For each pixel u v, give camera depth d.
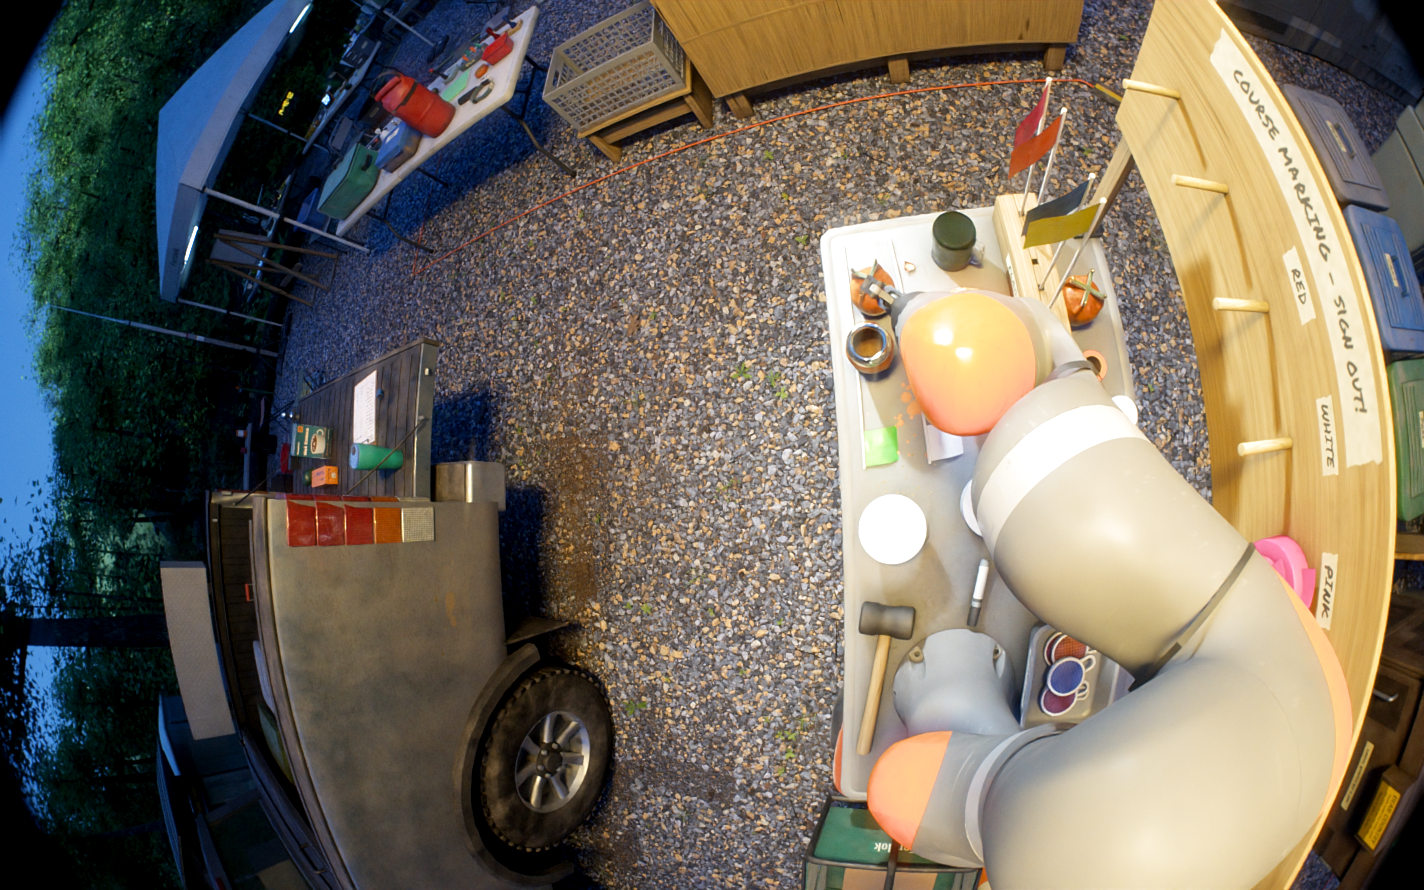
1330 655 0.067
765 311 1.771
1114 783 0.098
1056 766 0.130
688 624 1.762
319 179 5.047
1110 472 0.193
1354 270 0.102
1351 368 0.126
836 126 1.717
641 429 1.947
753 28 1.345
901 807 0.361
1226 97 0.192
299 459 1.880
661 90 1.693
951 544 0.775
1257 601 0.113
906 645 0.785
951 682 0.605
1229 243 0.277
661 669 1.797
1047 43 1.199
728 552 1.736
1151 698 0.122
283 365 4.501
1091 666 0.605
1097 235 0.683
